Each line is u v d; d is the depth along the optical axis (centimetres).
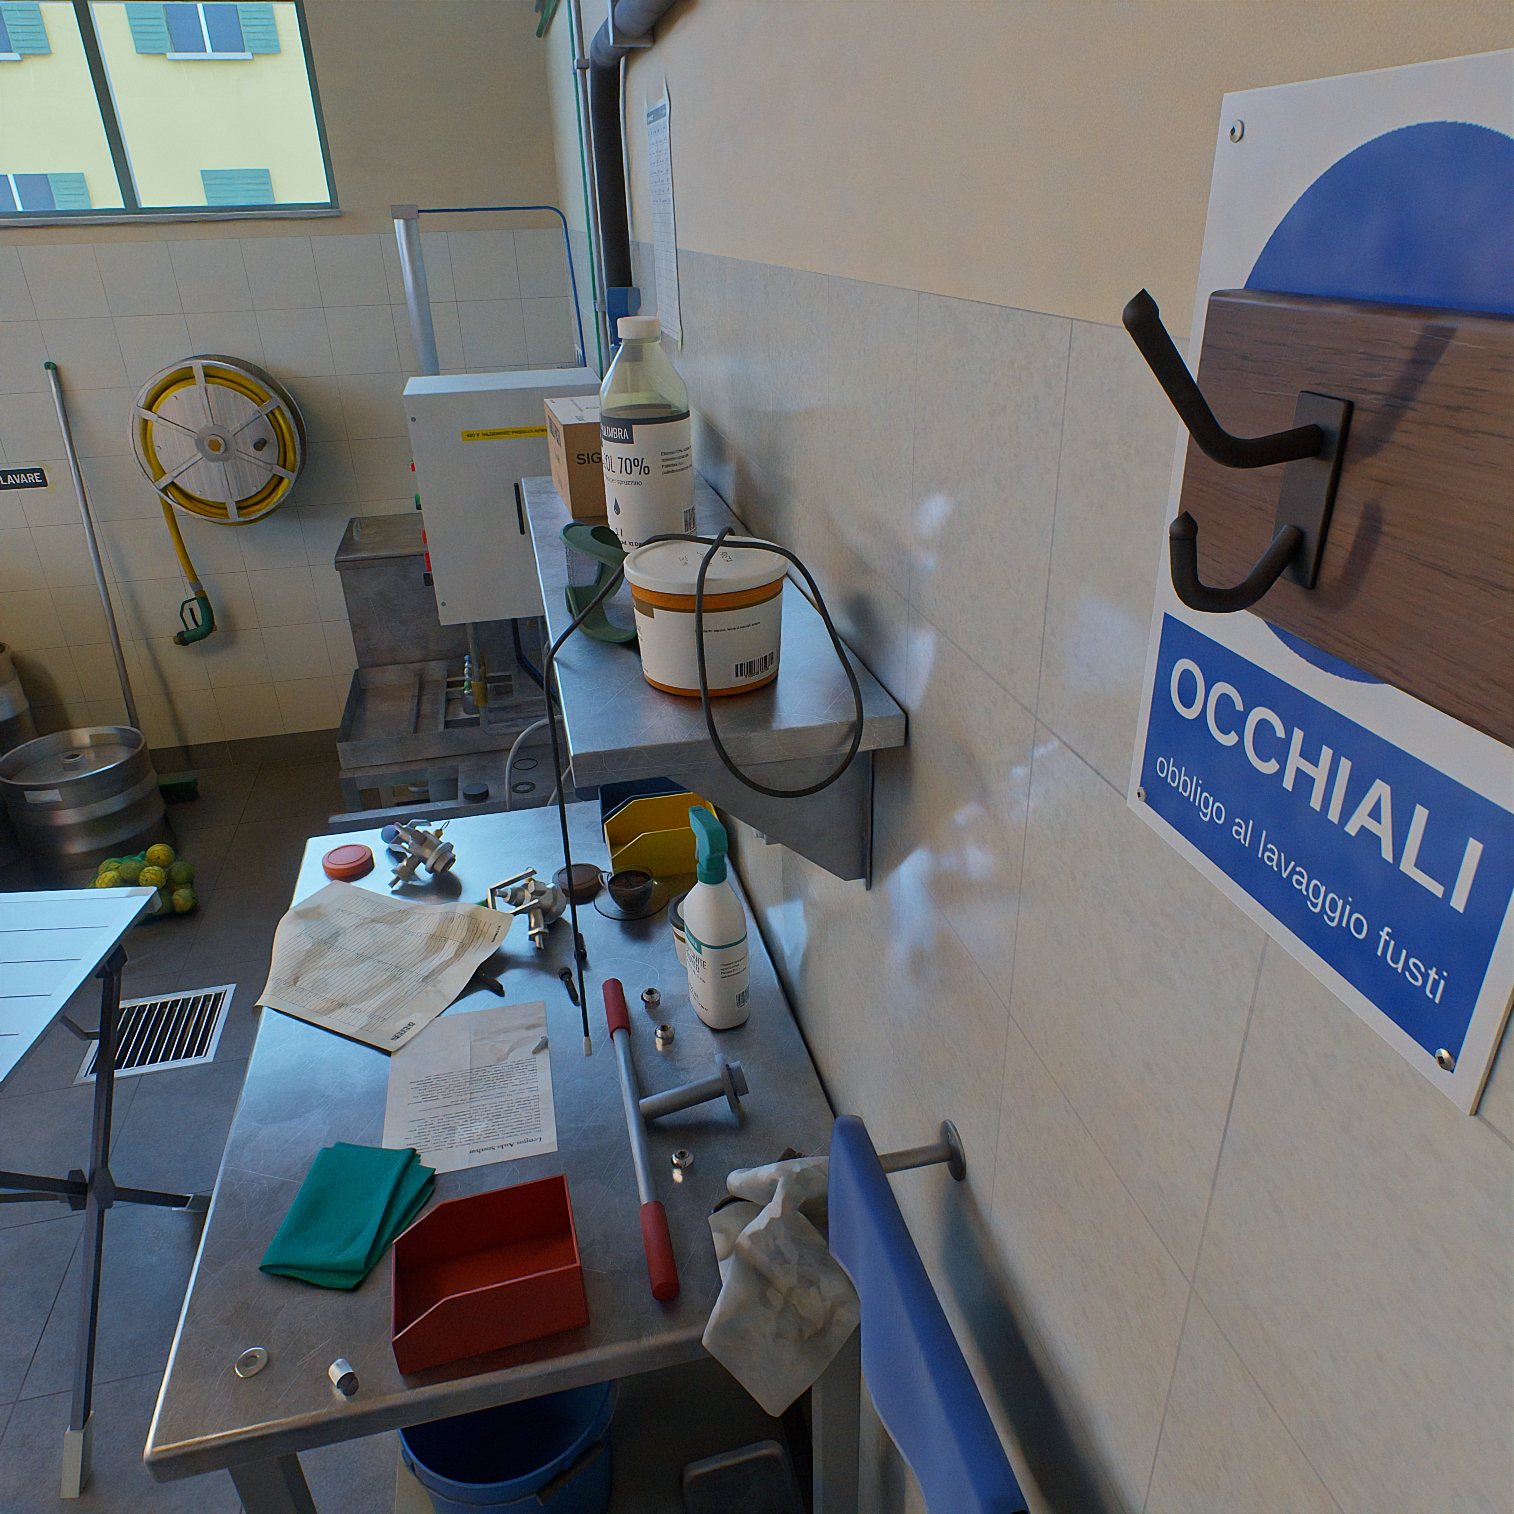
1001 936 68.2
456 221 340.4
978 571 64.6
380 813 267.8
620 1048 125.6
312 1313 98.6
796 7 85.0
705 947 125.9
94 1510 169.0
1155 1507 57.5
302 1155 115.3
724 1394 164.0
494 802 271.7
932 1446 69.1
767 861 141.2
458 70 324.0
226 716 389.7
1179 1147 50.6
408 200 335.1
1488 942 31.7
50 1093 250.3
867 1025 102.5
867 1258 78.0
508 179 338.7
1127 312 30.4
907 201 68.1
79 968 175.2
